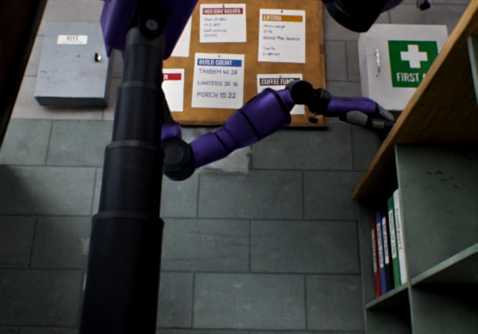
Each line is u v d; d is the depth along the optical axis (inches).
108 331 43.78
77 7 93.34
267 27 91.60
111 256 46.08
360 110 68.92
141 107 52.34
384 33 85.72
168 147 66.00
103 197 49.39
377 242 73.73
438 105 51.85
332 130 85.19
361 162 83.24
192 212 80.05
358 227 79.45
